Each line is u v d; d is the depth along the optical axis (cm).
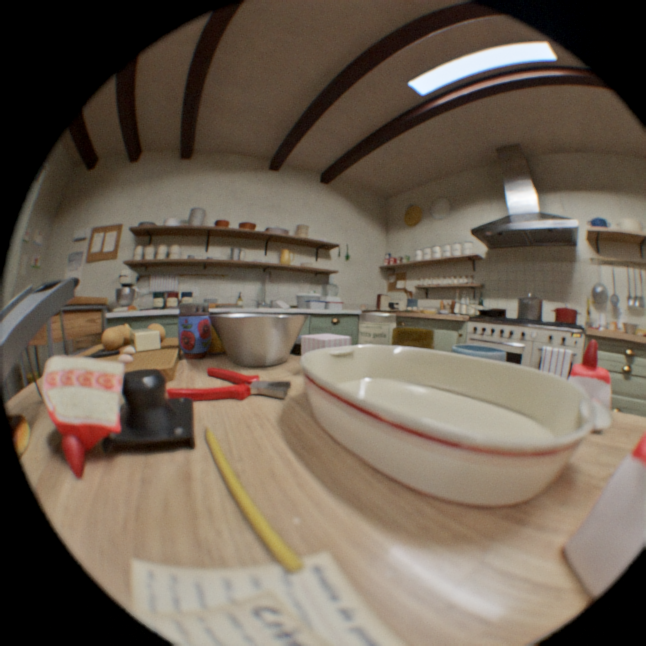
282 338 40.3
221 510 8.5
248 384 27.9
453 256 215.0
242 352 38.1
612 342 74.9
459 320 174.4
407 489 12.1
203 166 152.9
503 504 8.4
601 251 98.7
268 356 40.3
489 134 123.3
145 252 131.2
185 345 39.5
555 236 121.3
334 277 274.5
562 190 115.1
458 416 21.1
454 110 106.5
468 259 214.3
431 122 130.2
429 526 8.7
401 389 29.9
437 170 212.0
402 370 34.0
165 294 159.5
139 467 8.9
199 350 41.7
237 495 9.5
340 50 54.1
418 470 10.9
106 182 79.2
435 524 8.8
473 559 5.8
